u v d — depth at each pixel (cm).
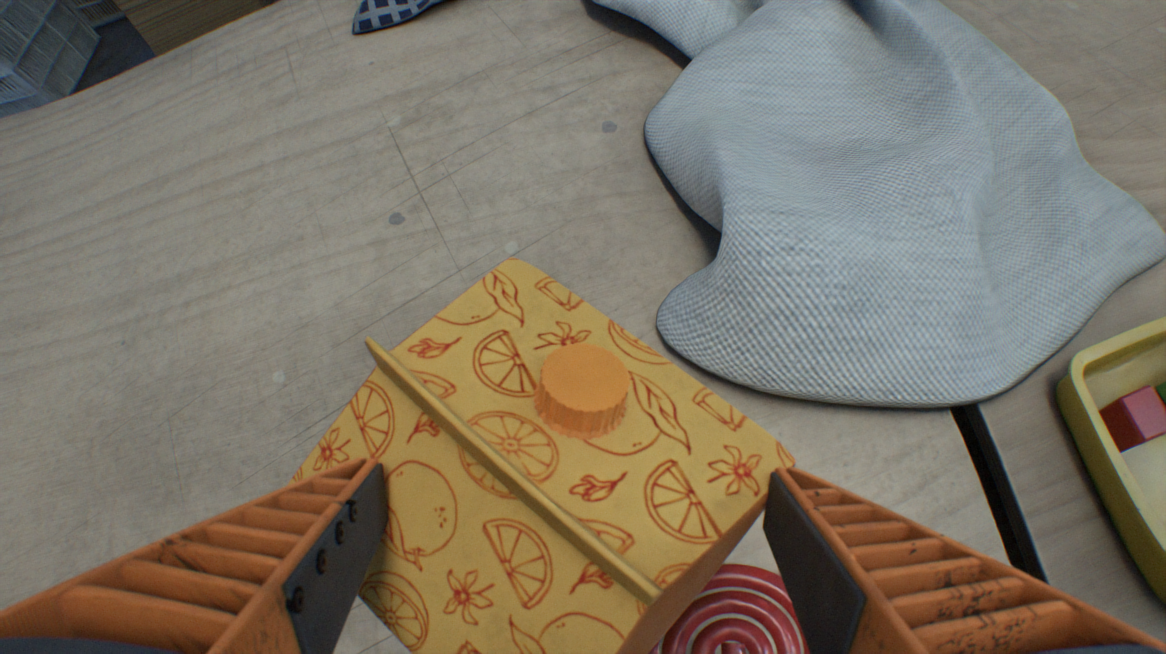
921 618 7.6
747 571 30.6
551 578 11.6
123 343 42.1
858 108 42.3
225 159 50.6
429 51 53.7
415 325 39.7
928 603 7.5
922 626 6.9
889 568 8.5
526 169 45.0
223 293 43.0
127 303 44.0
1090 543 28.1
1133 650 5.9
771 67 43.0
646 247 40.7
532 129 46.9
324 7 61.4
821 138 41.1
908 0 51.4
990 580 7.7
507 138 46.8
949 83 38.1
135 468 36.7
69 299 45.4
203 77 58.8
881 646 7.2
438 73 51.8
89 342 42.6
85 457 37.4
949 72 38.0
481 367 14.0
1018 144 40.8
